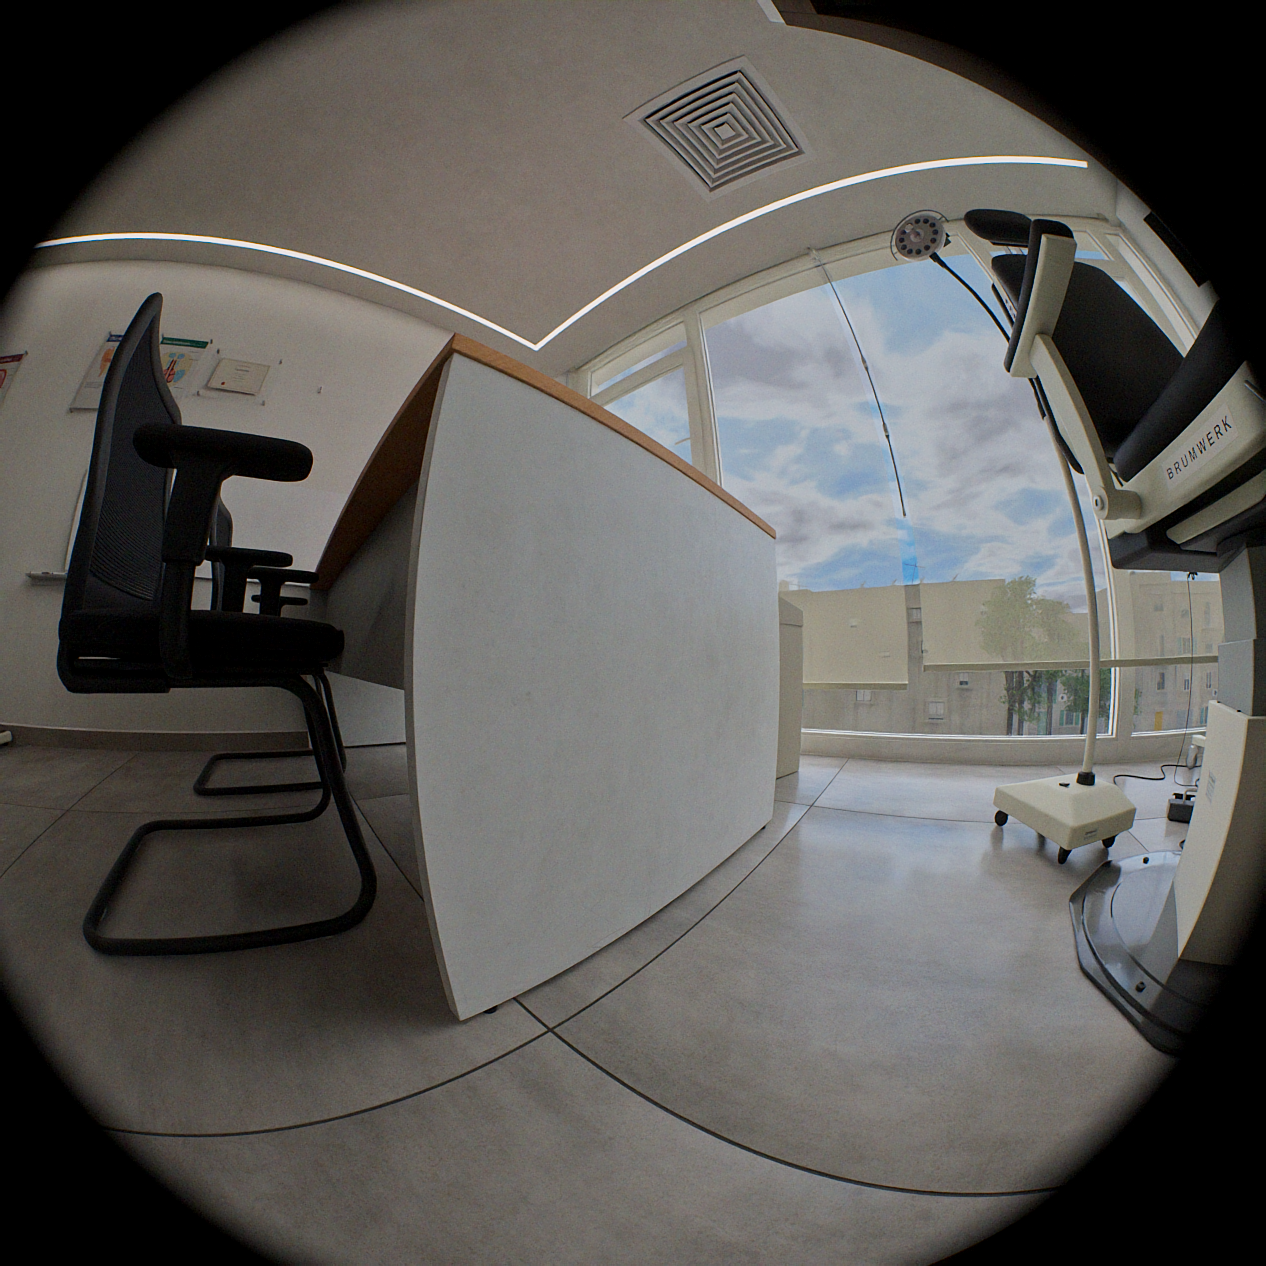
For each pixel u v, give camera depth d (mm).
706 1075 226
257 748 1240
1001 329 449
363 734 1582
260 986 229
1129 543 228
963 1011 195
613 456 481
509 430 364
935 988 251
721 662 675
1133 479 171
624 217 1150
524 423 377
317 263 1037
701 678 623
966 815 699
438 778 307
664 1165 124
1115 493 197
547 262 1439
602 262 1457
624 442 499
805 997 314
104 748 651
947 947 312
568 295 1704
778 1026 278
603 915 446
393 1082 180
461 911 307
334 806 861
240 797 752
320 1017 228
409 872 614
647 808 515
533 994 353
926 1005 232
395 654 605
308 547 1429
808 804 989
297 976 275
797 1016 286
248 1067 113
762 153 670
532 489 387
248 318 961
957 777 985
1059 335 223
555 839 397
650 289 1656
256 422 1163
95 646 188
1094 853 309
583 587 439
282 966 280
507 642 365
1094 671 401
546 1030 295
